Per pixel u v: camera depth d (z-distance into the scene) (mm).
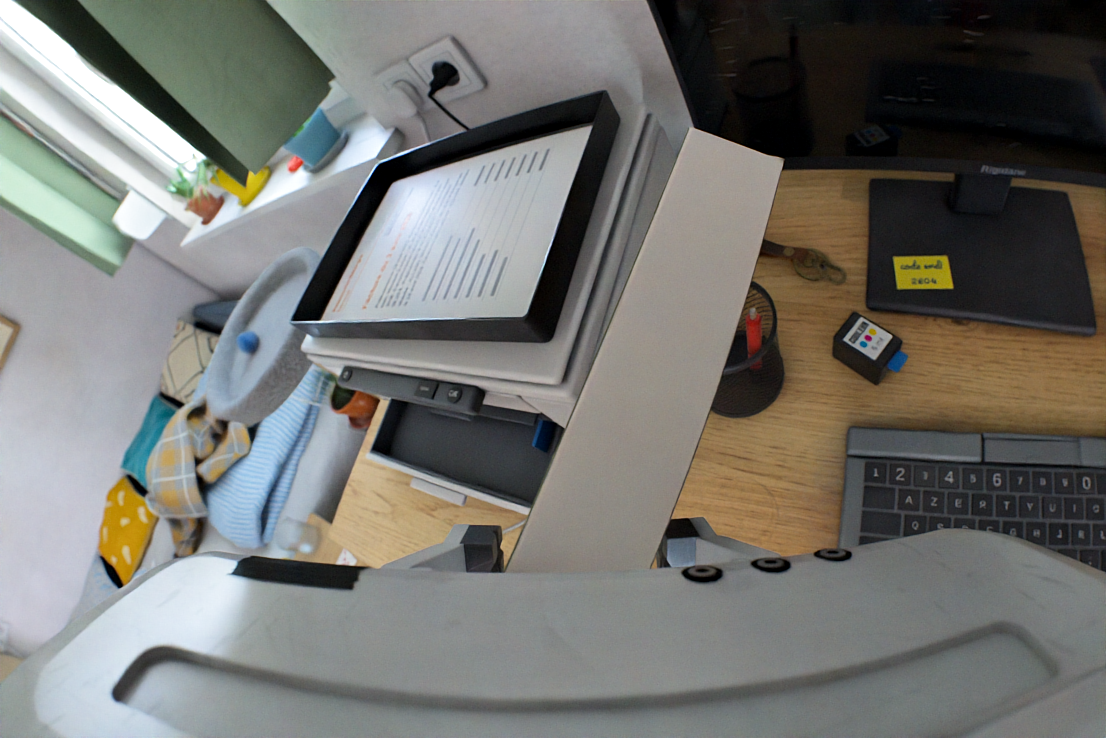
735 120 327
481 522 456
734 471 364
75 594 1404
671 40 283
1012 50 176
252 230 1182
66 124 891
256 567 84
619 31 422
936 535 85
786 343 390
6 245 1156
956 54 200
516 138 454
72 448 1460
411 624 70
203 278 1872
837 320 375
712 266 132
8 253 1169
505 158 445
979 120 228
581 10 410
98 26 274
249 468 1124
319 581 82
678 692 53
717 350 125
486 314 350
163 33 288
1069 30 143
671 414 121
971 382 296
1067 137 196
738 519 345
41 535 1304
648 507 115
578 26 429
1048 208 293
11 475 1209
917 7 188
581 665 60
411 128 649
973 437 268
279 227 1113
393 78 548
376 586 82
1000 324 294
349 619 70
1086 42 141
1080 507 207
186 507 1156
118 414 1650
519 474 444
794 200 449
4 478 1180
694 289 130
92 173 1088
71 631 50
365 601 76
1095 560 187
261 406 610
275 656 58
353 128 769
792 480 338
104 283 1560
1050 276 275
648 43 425
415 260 436
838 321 374
